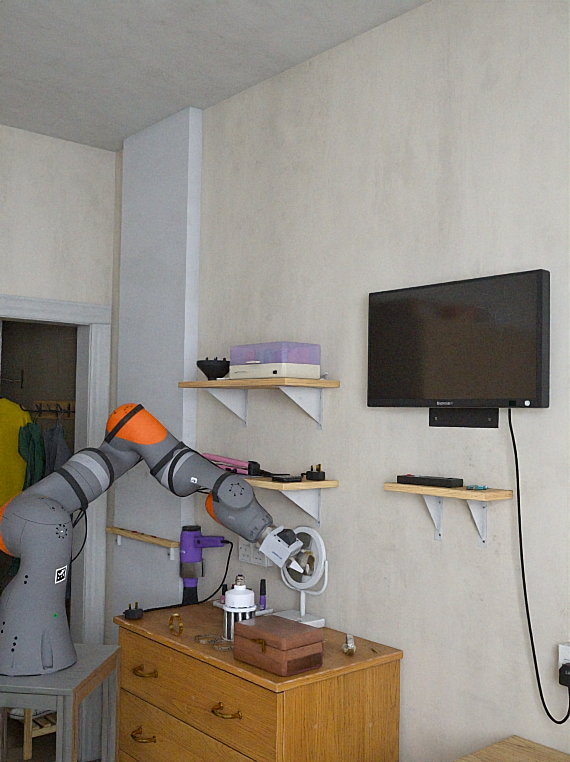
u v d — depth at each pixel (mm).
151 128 3231
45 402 4004
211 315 2970
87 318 3468
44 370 4069
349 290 2426
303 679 1954
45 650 2094
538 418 1923
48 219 3369
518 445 1963
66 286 3418
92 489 2265
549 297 1866
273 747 1923
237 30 2416
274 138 2725
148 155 3241
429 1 2226
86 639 3441
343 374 2433
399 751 2214
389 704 2169
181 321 3013
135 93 2909
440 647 2120
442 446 2139
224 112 2953
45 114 3128
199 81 2795
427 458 2176
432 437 2166
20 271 3288
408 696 2197
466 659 2056
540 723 1889
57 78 2786
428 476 2110
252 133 2820
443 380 2050
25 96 2950
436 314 2074
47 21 2376
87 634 3444
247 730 2000
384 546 2283
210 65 2664
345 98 2468
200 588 2963
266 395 2710
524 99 1983
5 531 2108
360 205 2403
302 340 2581
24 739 3439
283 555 2256
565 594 1853
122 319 3355
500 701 1975
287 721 1935
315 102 2573
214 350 2948
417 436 2206
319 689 2004
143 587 3154
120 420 2360
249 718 1996
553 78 1923
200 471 2326
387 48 2341
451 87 2157
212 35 2451
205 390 2982
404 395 2147
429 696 2142
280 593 2619
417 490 2044
